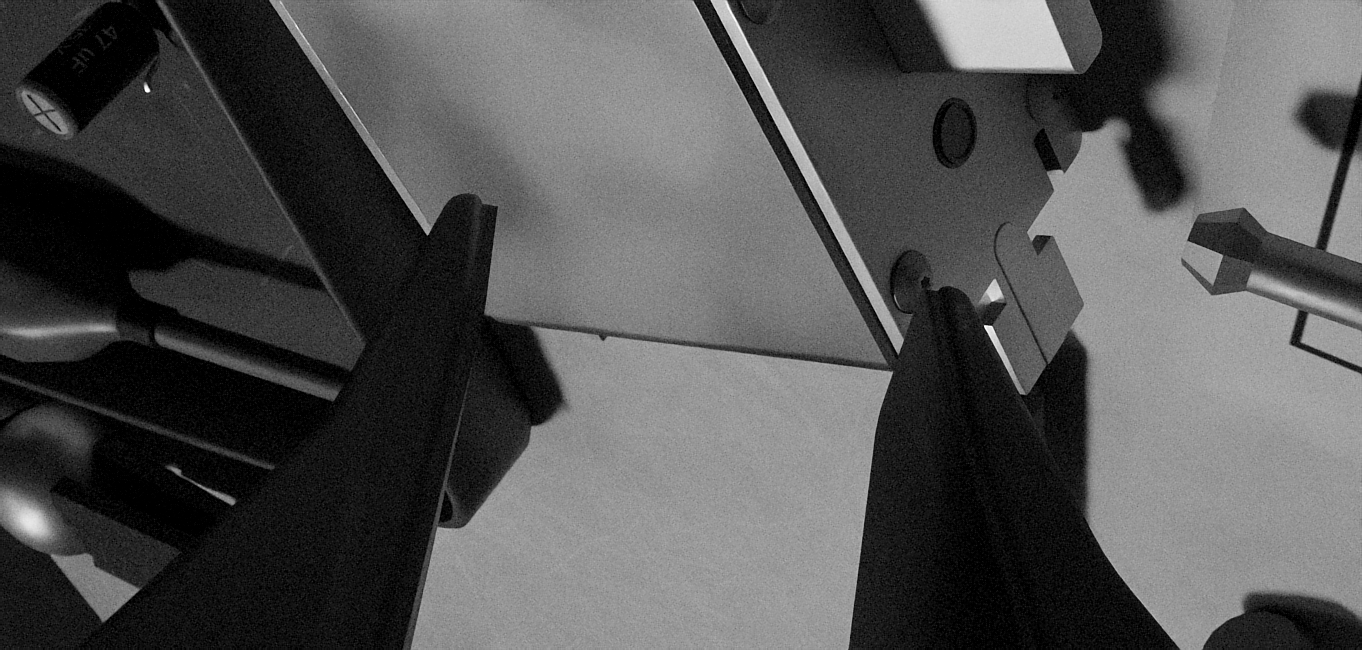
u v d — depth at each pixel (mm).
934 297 141
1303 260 164
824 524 260
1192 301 193
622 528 292
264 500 107
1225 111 174
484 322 266
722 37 153
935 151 169
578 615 322
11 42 279
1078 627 114
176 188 284
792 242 166
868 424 238
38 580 3387
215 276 297
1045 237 182
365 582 104
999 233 176
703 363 248
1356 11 159
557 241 185
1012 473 125
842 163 161
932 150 169
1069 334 207
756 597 285
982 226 174
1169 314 196
